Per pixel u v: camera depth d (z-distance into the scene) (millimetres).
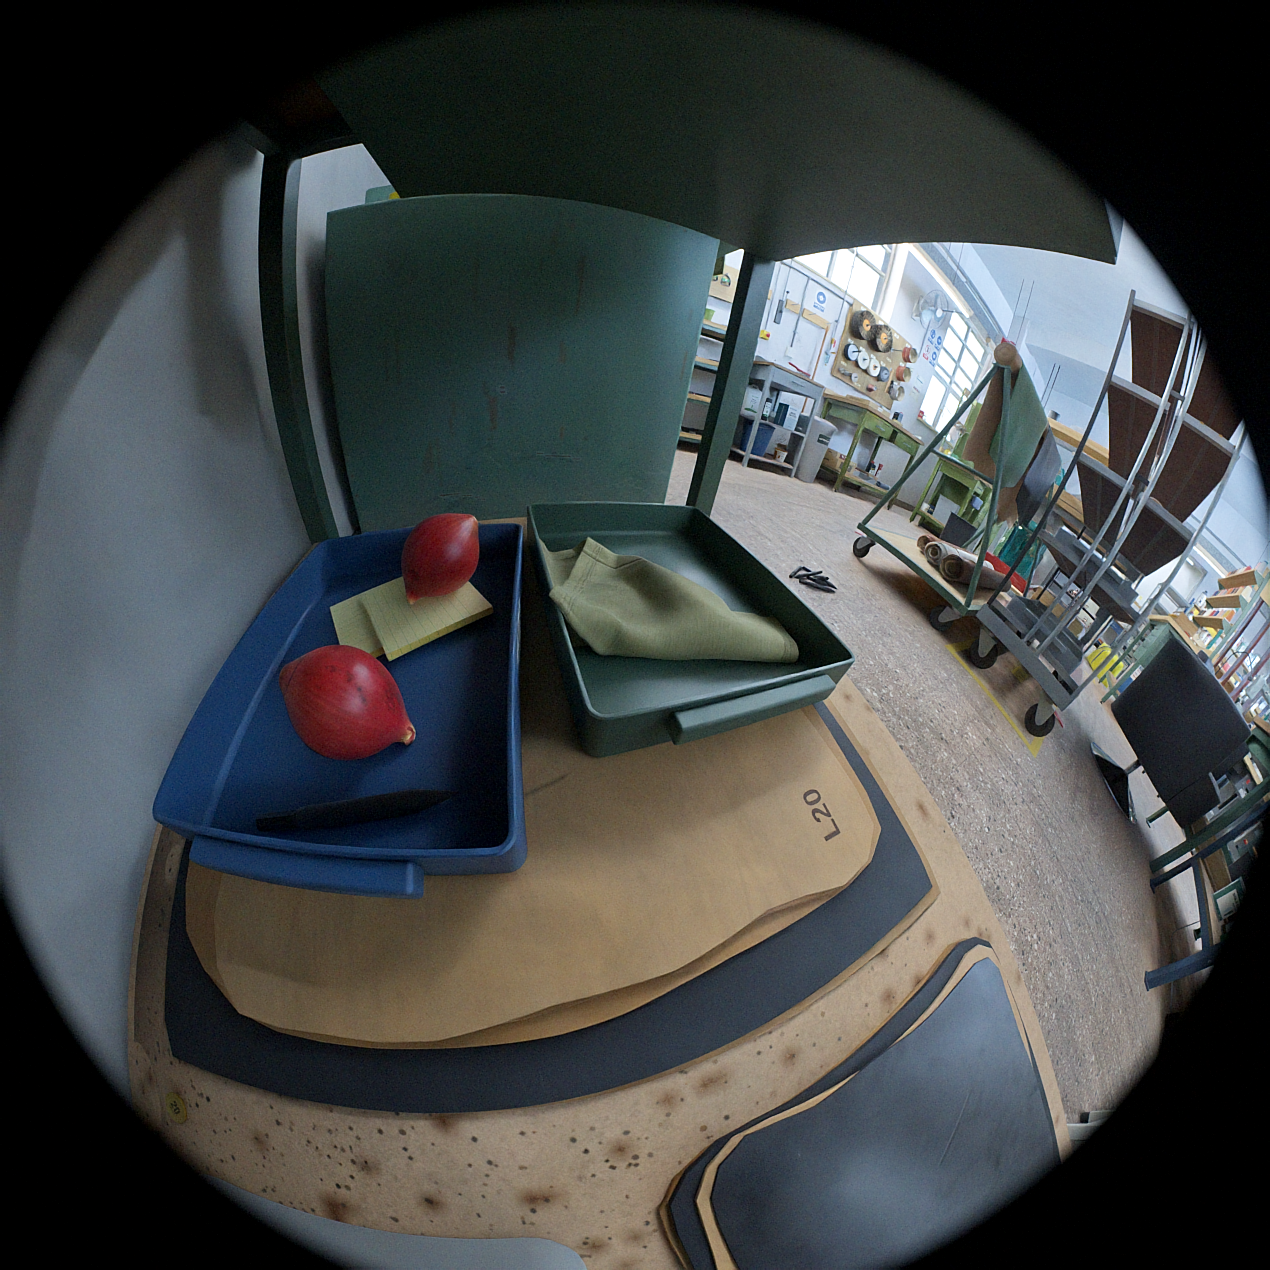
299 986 79
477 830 168
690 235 342
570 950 134
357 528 651
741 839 189
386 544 314
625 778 211
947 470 2209
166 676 159
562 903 151
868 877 180
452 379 467
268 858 92
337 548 296
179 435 129
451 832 164
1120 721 456
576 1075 92
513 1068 90
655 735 215
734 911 156
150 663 138
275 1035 56
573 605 255
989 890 313
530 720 231
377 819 152
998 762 531
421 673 239
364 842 145
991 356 1782
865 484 2599
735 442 2618
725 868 175
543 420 582
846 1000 124
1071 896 250
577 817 188
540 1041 103
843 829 197
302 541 433
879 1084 71
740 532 1165
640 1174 52
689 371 568
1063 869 302
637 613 300
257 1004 60
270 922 95
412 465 558
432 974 110
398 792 161
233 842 89
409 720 193
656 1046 107
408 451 535
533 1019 109
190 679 194
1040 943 209
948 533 1701
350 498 605
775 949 148
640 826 189
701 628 282
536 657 275
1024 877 315
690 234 341
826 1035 109
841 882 169
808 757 240
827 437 2231
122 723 98
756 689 219
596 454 667
